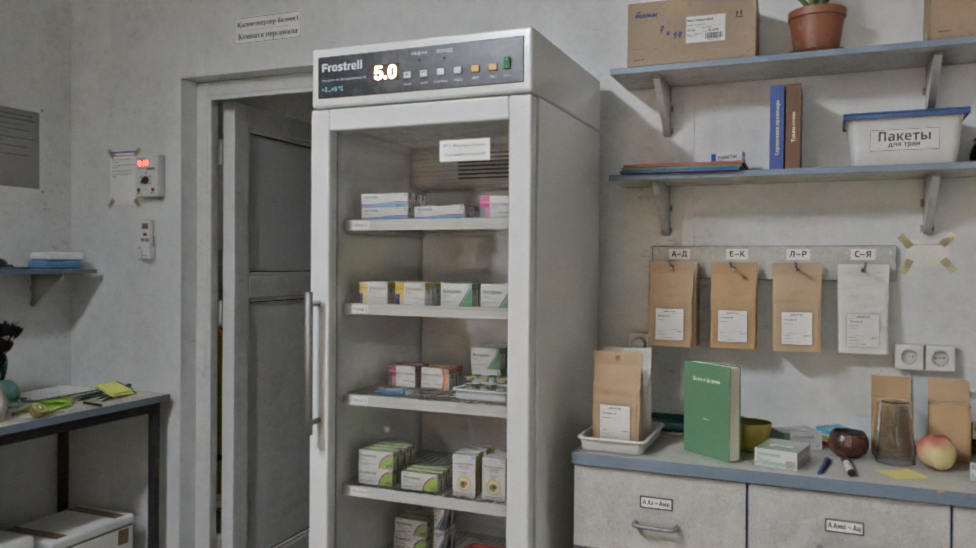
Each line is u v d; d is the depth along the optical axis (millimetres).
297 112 6041
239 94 3094
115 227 3237
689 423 1983
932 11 1937
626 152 2435
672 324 2216
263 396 3440
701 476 1848
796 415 2255
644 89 2412
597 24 2467
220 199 5946
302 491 3722
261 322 3421
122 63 3216
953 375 2108
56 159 3265
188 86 3136
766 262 2268
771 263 2263
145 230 3143
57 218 3272
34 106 3174
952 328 2108
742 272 2216
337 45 2828
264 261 3439
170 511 3136
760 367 2291
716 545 1851
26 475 3161
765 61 2073
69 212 3323
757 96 2289
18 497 3132
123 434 3228
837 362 2214
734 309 2207
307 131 3697
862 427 2191
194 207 3171
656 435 2090
